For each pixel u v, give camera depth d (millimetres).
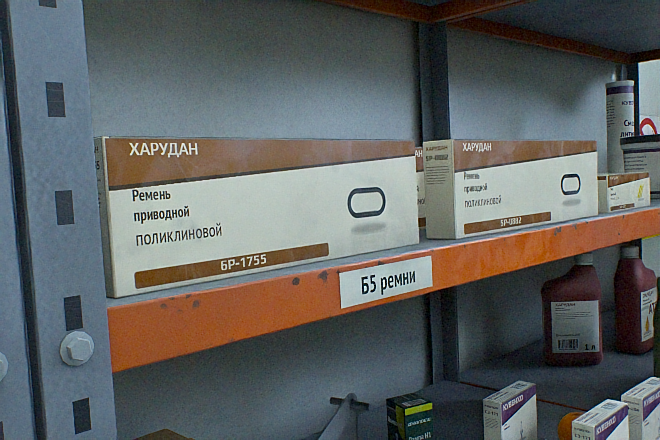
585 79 1691
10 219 288
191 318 356
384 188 500
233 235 395
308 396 1036
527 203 628
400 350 1191
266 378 976
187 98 875
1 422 286
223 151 389
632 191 811
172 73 859
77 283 309
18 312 291
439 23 1196
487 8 1114
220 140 387
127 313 330
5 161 286
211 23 899
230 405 932
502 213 598
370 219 488
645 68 1967
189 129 878
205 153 380
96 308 316
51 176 300
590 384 1184
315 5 1033
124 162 343
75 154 307
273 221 418
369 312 1132
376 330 1145
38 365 297
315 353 1045
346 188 468
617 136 1398
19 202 295
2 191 285
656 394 874
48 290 300
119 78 808
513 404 878
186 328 354
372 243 490
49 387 301
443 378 1260
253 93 951
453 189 547
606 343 1451
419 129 1219
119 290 342
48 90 298
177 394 872
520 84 1467
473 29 1281
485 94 1370
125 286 344
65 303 305
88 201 312
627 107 1389
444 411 1088
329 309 429
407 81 1193
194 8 880
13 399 290
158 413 853
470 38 1329
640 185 829
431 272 503
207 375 904
